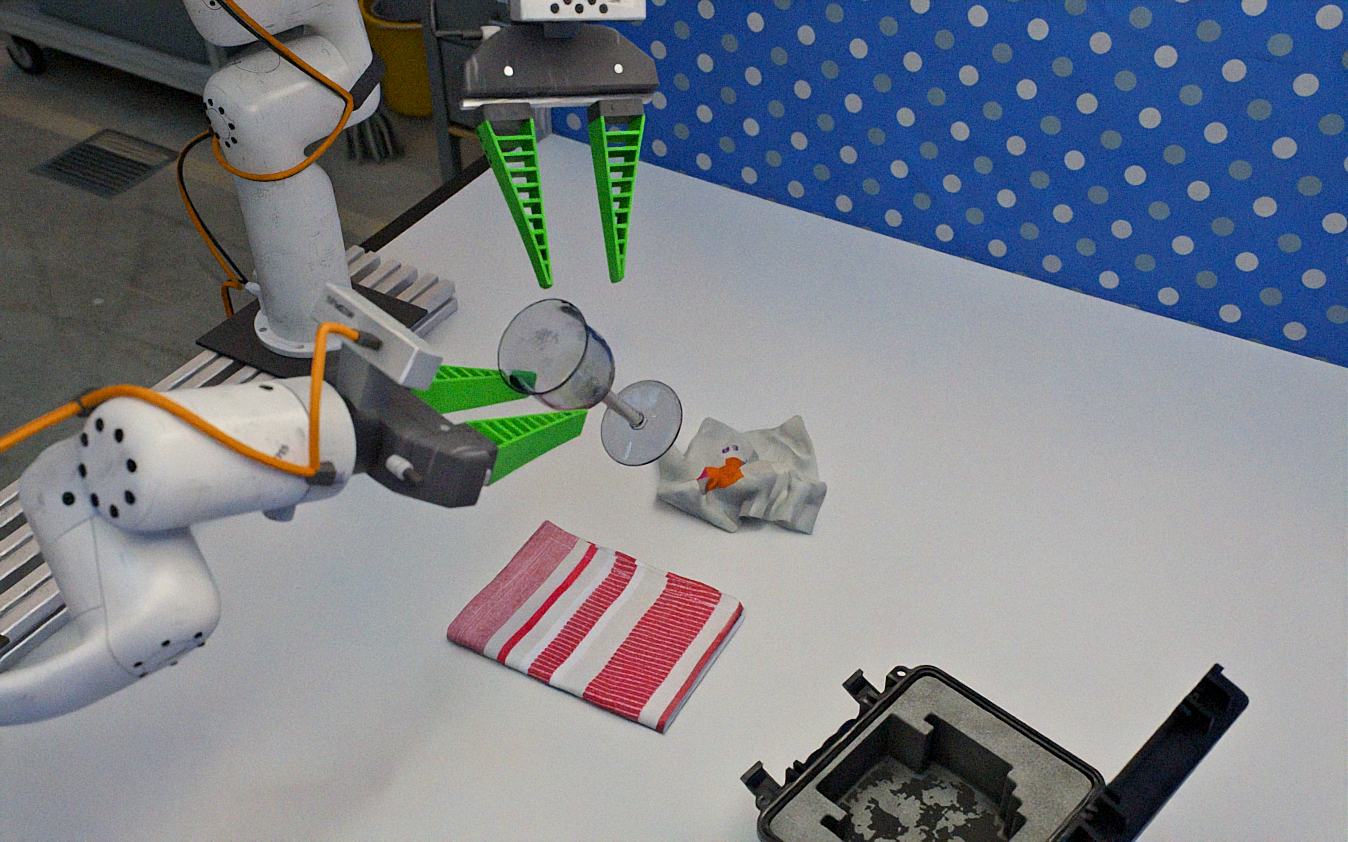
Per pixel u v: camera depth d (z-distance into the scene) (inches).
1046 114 67.11
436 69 132.96
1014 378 66.41
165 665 34.12
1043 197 69.53
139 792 49.56
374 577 56.86
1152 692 52.89
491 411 64.47
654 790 49.49
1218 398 65.37
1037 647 54.38
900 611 55.65
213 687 52.83
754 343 68.33
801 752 50.69
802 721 51.69
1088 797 46.04
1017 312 70.22
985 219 71.76
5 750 50.90
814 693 52.64
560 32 41.42
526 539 58.45
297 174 59.31
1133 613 55.71
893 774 49.39
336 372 37.26
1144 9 62.38
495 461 37.22
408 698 52.41
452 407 40.44
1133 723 51.84
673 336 68.71
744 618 55.11
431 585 56.54
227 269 66.84
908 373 66.67
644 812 48.84
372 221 140.08
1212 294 68.11
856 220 75.65
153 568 32.98
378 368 34.67
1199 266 67.63
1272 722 52.00
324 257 62.23
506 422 38.67
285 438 33.32
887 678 49.61
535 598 55.53
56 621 54.61
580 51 41.97
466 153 149.85
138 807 49.12
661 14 74.62
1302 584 56.96
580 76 41.96
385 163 148.14
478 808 48.95
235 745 50.93
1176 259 67.99
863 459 62.20
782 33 71.64
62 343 125.26
